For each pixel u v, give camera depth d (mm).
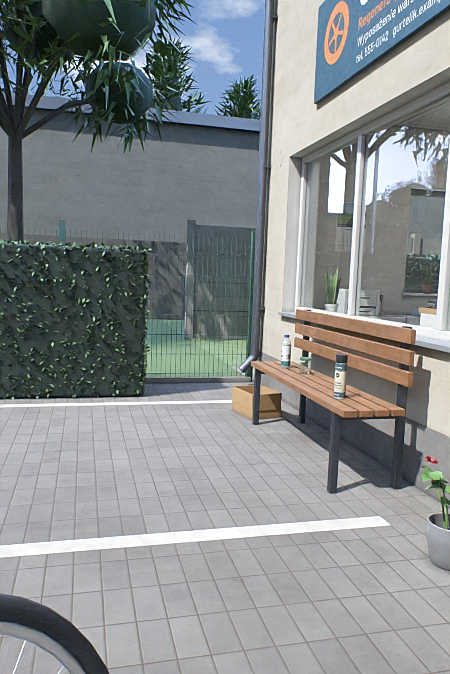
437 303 3106
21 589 1944
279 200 5284
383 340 3427
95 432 3878
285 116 5150
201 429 4055
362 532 2486
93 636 1708
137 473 3114
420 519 2647
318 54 4346
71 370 4862
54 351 4809
